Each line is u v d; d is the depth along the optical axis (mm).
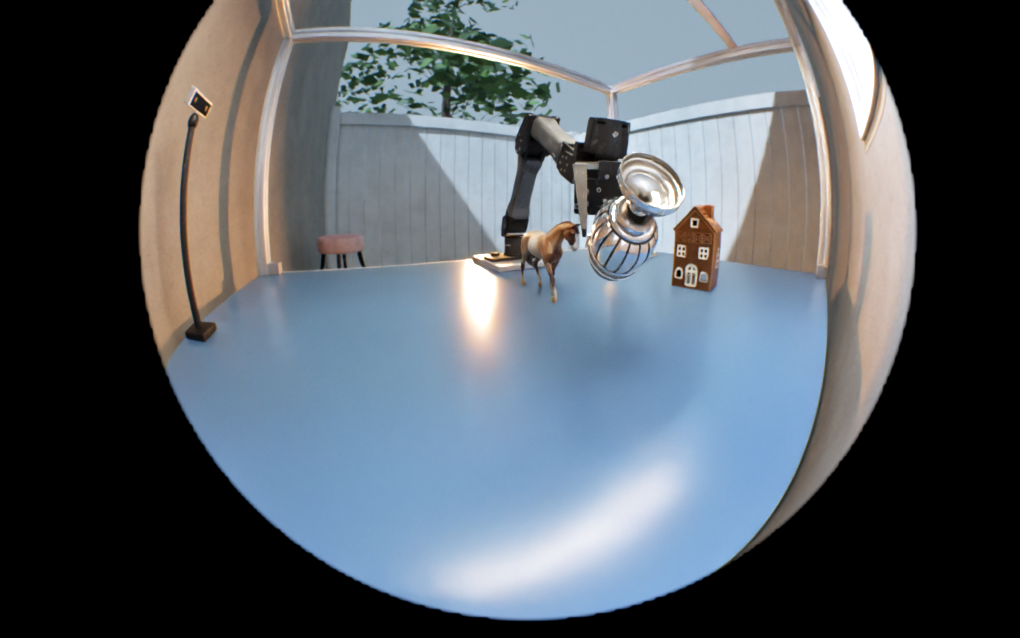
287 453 103
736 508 68
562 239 524
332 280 610
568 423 200
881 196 138
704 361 271
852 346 200
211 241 375
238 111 456
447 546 75
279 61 520
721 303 455
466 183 2939
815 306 337
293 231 1202
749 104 1633
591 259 293
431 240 2786
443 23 4641
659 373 264
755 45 602
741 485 87
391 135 2485
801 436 97
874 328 112
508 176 3189
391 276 696
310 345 283
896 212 77
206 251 345
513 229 867
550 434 187
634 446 163
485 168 3037
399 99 5379
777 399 161
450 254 2901
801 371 184
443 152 2781
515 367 296
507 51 931
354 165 2324
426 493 117
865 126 157
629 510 102
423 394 233
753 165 1713
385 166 2487
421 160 2670
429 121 2648
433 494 117
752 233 1764
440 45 806
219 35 183
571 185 3638
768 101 1477
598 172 374
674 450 149
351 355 283
